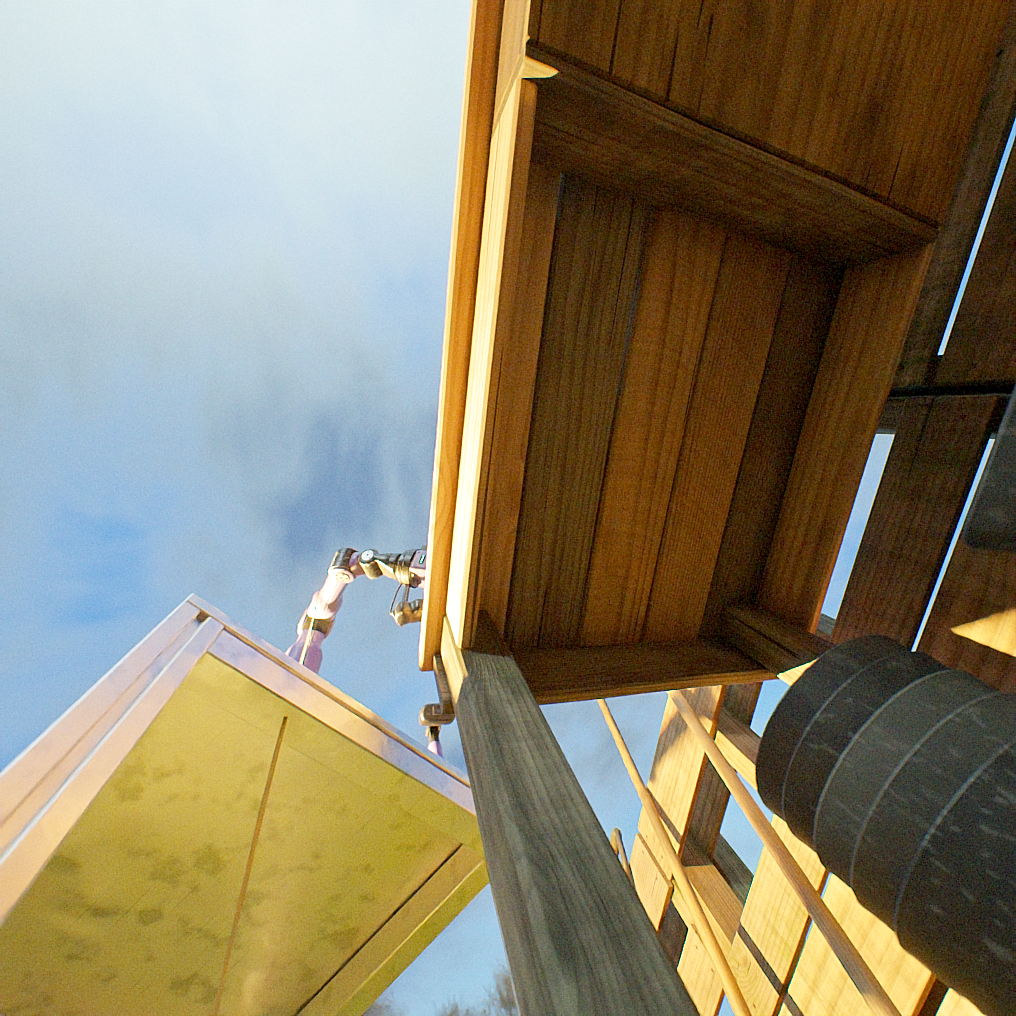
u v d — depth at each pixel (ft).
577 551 1.824
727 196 1.432
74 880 1.211
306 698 1.213
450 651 1.505
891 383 1.715
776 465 2.052
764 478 2.049
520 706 1.159
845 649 0.715
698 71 1.135
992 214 1.579
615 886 0.723
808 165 1.310
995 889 0.462
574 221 1.480
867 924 1.845
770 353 1.890
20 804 0.575
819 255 1.755
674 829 3.017
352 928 1.564
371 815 1.466
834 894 1.979
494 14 1.263
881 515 1.876
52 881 1.193
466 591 1.363
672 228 1.596
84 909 1.240
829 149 1.312
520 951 0.706
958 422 1.641
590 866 0.752
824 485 1.905
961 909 0.478
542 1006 0.613
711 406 1.850
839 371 1.868
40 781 0.609
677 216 1.590
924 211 1.487
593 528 1.822
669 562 1.997
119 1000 1.348
